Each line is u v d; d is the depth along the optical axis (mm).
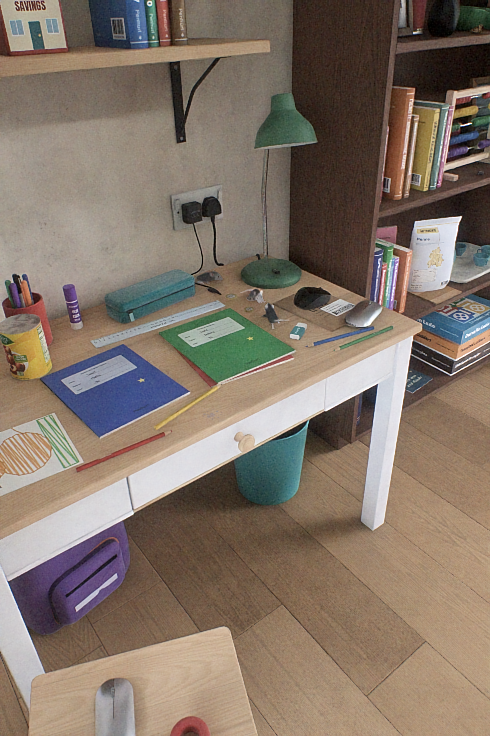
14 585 1164
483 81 1678
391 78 1167
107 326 1213
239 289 1349
